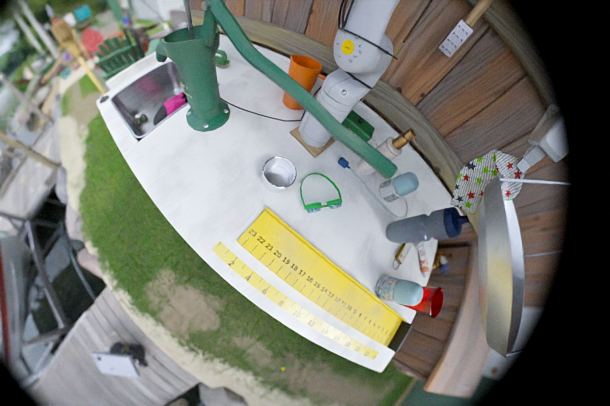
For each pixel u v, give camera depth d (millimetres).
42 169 1097
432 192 373
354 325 261
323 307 281
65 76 2094
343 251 341
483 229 67
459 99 181
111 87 491
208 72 288
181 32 234
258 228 340
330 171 421
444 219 187
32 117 1948
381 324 257
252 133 444
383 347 231
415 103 297
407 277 315
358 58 171
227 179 385
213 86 335
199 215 346
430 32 138
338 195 396
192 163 392
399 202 409
